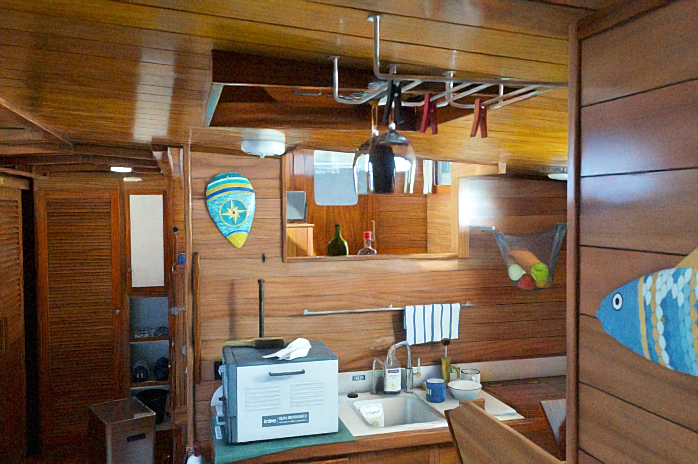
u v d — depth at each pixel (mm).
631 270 714
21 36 1040
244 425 2265
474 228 3036
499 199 3066
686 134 635
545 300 3154
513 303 3107
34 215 4533
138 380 4892
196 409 2718
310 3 785
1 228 3983
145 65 1189
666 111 660
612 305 729
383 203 5283
